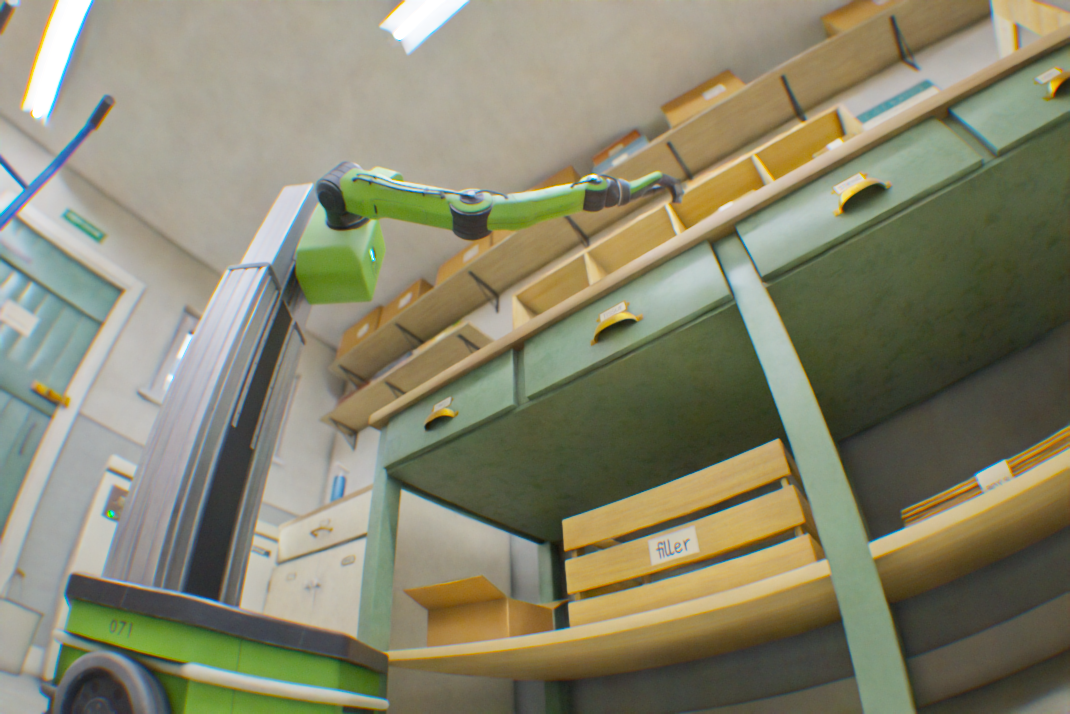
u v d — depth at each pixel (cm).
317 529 156.8
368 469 269.5
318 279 109.4
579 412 102.0
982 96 61.8
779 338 71.4
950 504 55.1
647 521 80.3
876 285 78.0
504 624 87.3
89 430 183.3
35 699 66.7
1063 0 113.6
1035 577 75.1
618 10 191.0
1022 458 50.1
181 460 67.5
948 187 62.4
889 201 67.1
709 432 111.9
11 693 60.6
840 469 56.4
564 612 152.0
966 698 65.3
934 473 103.4
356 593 132.1
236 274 96.1
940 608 87.2
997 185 60.8
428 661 86.3
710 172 179.9
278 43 187.5
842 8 172.0
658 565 74.8
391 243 283.1
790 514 65.8
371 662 62.4
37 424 162.8
